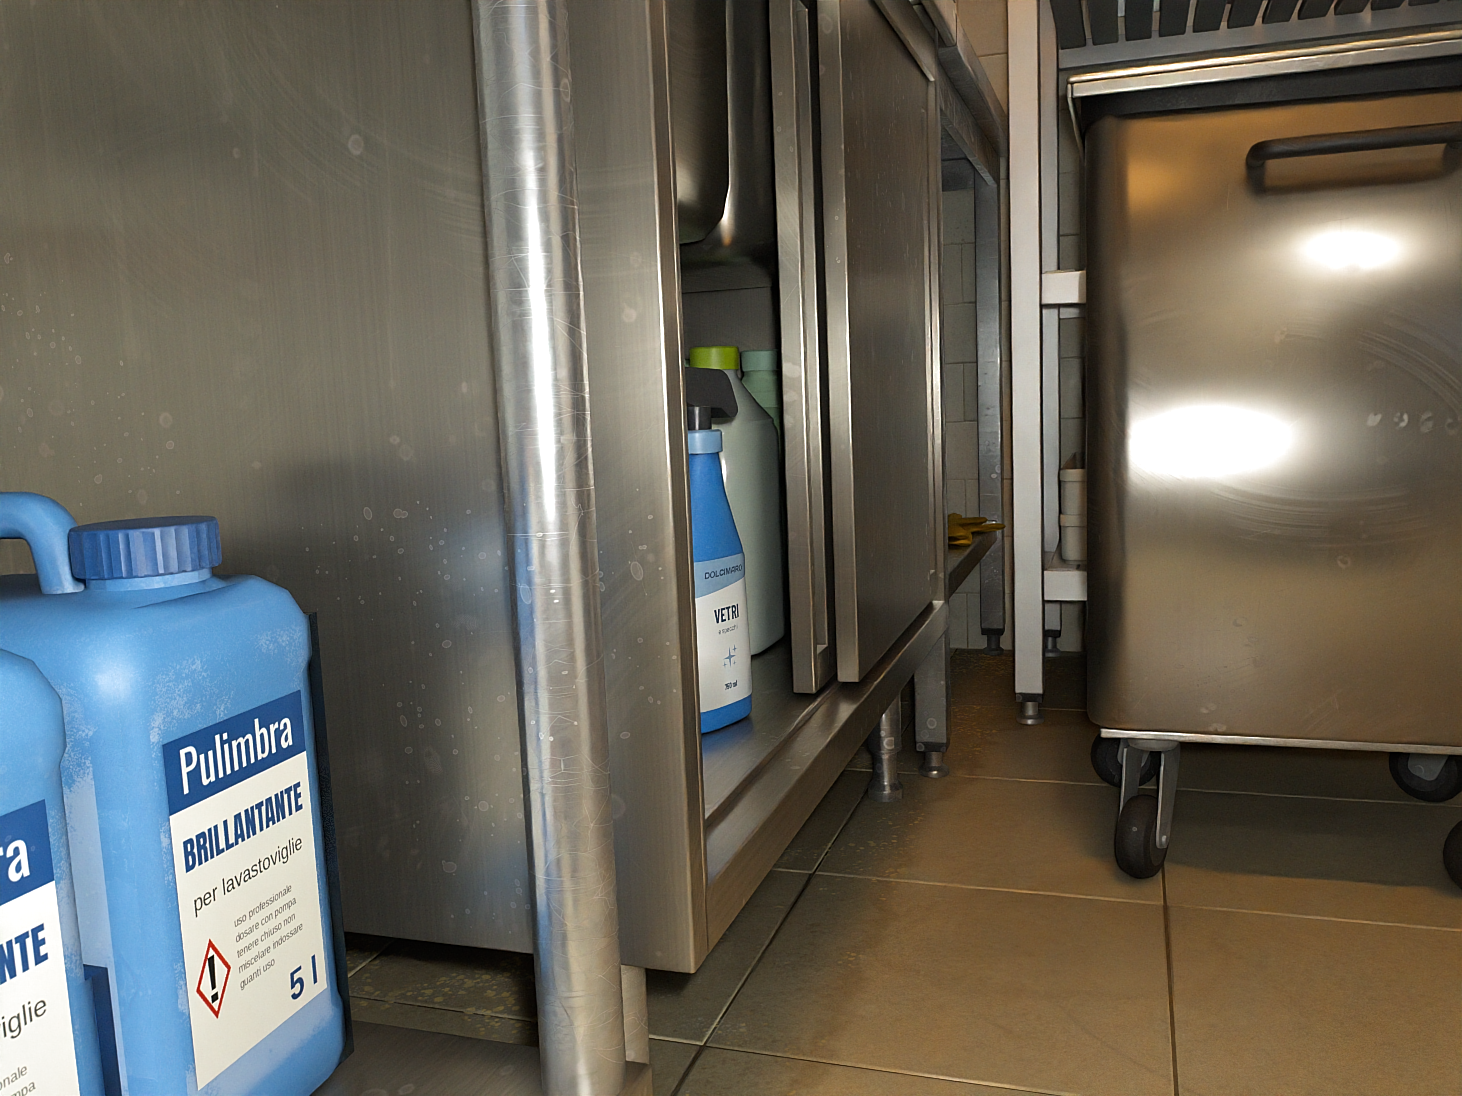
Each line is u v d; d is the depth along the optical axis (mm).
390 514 619
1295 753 1521
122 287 653
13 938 402
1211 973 976
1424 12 1802
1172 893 1129
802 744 859
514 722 612
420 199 589
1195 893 1127
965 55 1422
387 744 639
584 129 558
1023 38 1574
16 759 401
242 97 613
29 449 689
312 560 638
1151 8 1764
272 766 539
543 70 498
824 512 993
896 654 1131
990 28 2035
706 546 886
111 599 492
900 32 1135
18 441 691
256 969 528
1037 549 1656
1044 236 2005
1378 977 958
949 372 2133
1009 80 1586
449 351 596
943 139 1875
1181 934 1046
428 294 595
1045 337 2026
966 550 1728
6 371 687
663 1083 853
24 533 523
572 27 553
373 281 604
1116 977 976
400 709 633
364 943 1094
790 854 1261
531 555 521
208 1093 500
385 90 588
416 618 622
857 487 989
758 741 871
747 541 1126
